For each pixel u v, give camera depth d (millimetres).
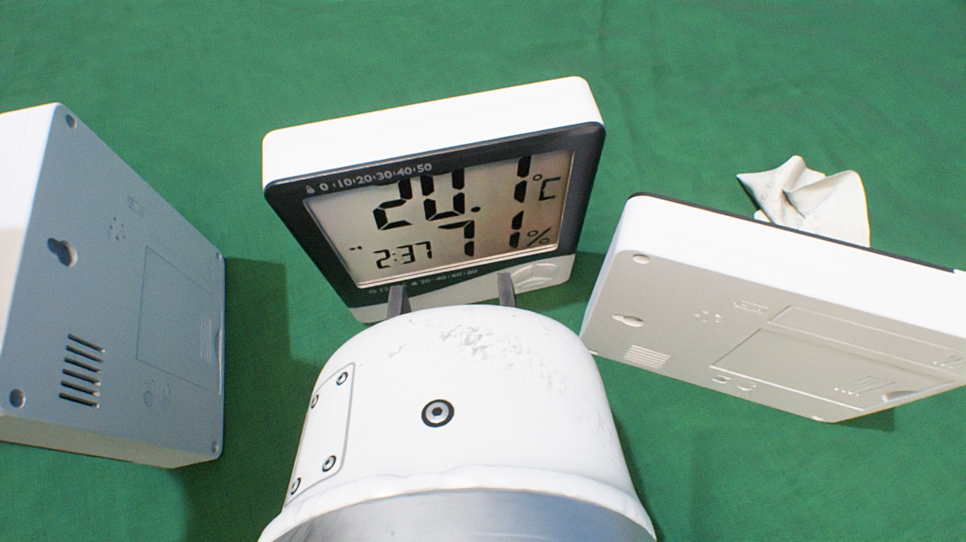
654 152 273
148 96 303
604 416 111
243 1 338
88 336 149
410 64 307
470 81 299
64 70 316
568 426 101
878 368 154
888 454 204
